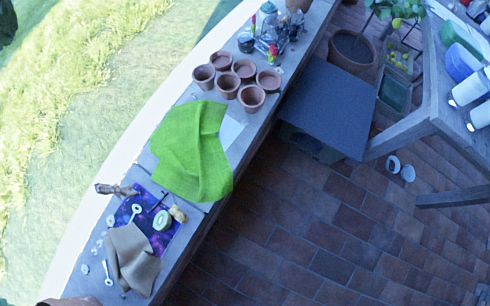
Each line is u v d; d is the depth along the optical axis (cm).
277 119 120.4
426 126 49.8
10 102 132.5
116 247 40.0
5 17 137.0
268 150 114.0
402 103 113.1
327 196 103.7
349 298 82.6
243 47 65.6
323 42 142.7
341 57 100.5
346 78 92.2
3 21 136.1
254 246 96.5
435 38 48.8
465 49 38.0
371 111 84.2
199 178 53.1
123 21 153.2
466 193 60.3
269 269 91.9
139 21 151.3
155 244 48.6
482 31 56.3
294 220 100.3
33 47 155.8
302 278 89.2
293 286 88.0
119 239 41.9
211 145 58.0
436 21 53.2
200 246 97.3
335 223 98.3
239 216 102.2
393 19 66.0
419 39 150.0
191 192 53.6
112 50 139.5
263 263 93.2
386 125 116.9
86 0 182.5
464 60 36.1
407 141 61.7
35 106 128.8
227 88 63.3
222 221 101.5
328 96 86.7
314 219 99.9
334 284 86.5
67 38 151.5
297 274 90.2
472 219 87.6
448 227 89.1
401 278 82.7
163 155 56.5
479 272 70.9
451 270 77.7
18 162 112.2
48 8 204.3
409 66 128.2
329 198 103.3
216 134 57.5
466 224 87.4
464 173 100.8
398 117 110.5
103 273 45.2
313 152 105.0
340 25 150.9
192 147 58.0
